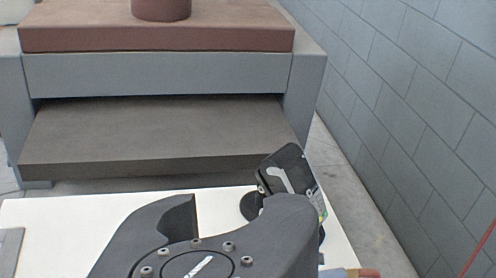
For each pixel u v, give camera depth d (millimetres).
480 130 1320
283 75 1007
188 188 1145
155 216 160
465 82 1380
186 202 187
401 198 1819
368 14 2026
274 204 174
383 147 1962
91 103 966
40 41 808
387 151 1927
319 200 667
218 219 715
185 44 895
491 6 1232
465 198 1403
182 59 917
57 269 582
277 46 951
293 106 1076
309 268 142
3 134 924
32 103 899
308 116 1109
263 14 990
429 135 1603
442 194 1532
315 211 165
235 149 877
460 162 1426
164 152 839
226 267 118
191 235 192
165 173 851
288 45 955
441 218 1539
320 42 2658
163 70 923
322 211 670
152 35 863
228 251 128
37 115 897
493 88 1251
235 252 127
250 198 746
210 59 933
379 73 1964
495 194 1260
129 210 706
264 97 1089
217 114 988
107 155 808
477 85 1322
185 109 991
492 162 1270
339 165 2300
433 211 1589
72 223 662
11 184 1850
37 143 811
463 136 1405
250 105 1044
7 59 813
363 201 2063
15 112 896
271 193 673
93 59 864
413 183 1724
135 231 146
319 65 1011
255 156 878
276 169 623
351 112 2282
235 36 910
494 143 1259
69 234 641
